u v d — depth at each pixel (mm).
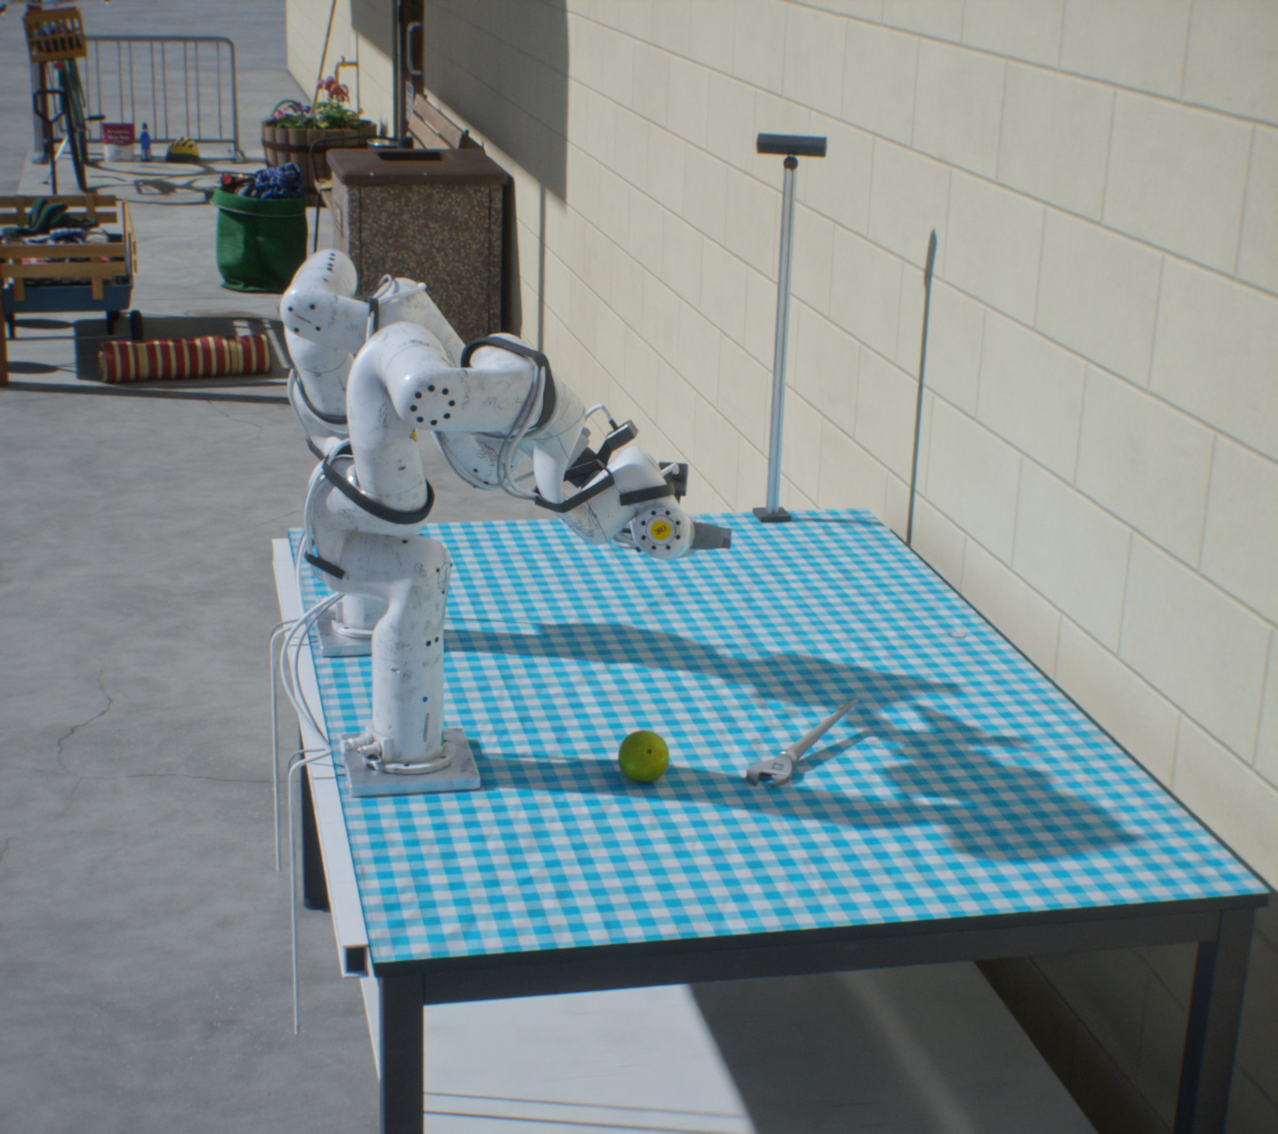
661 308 5780
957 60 3650
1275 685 2715
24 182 12147
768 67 4719
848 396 4293
